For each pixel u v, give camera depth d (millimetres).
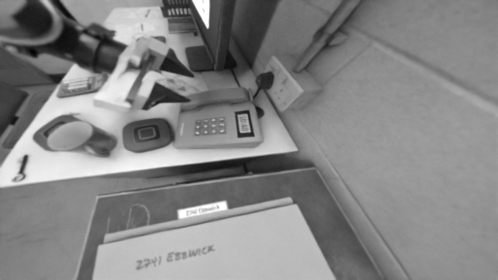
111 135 334
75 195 886
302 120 320
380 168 188
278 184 276
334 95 234
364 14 176
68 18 160
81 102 435
